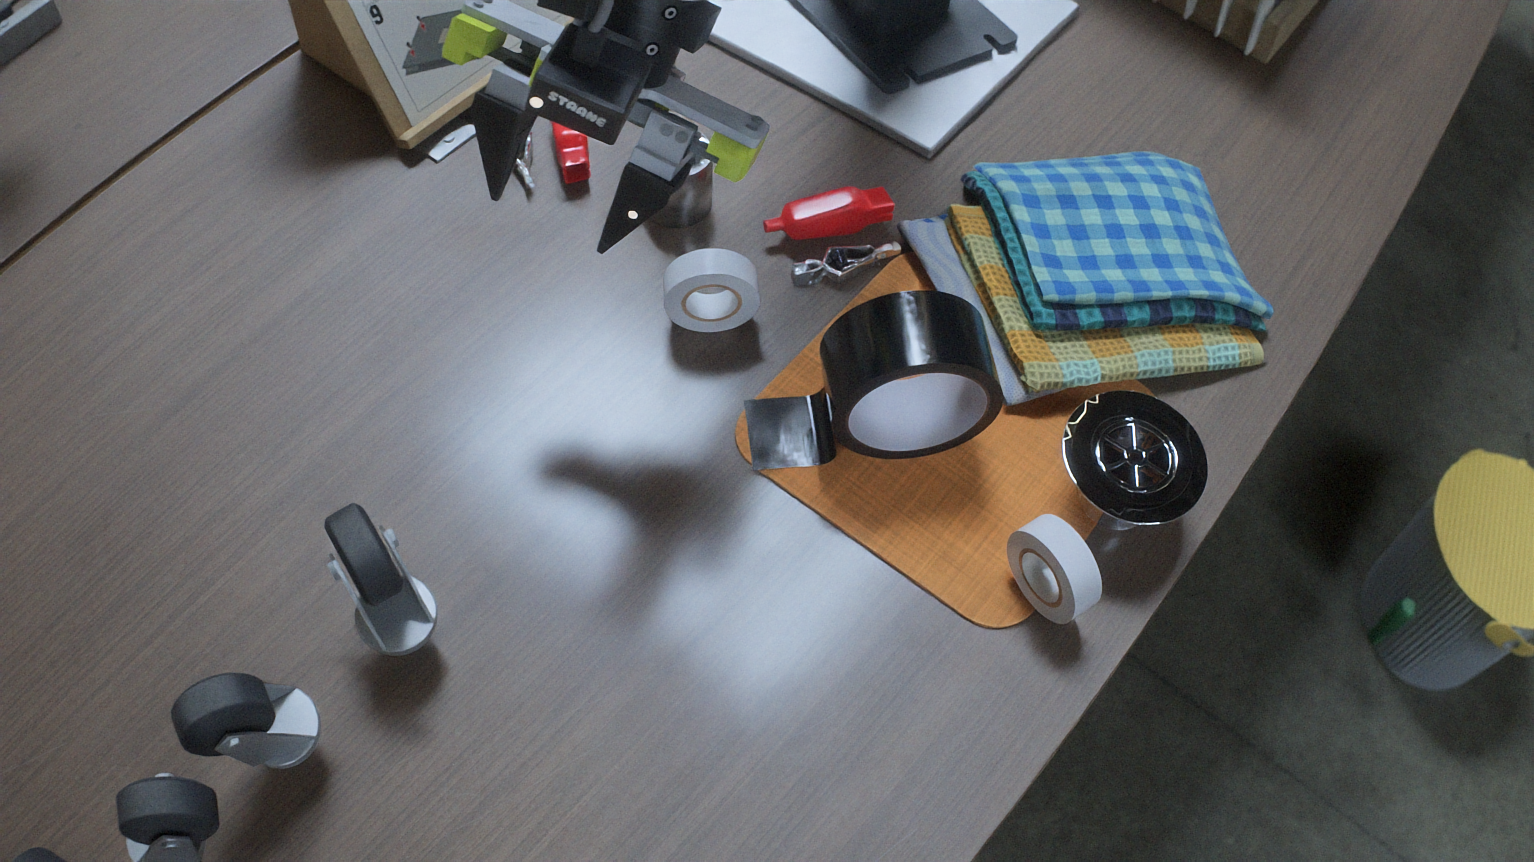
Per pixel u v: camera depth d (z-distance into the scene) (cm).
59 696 61.8
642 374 74.2
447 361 74.3
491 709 63.0
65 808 58.4
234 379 73.2
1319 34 95.5
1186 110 88.7
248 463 70.1
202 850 54.9
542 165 83.0
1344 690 154.9
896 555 68.1
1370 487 172.1
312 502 68.9
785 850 59.6
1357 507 170.2
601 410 72.8
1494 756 149.2
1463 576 136.1
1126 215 78.3
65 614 64.4
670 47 56.6
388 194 81.4
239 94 86.9
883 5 86.2
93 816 58.4
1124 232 77.5
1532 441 177.8
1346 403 180.1
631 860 59.1
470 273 77.9
